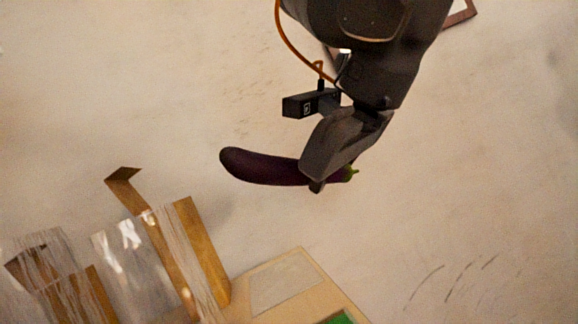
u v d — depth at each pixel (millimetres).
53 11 734
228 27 789
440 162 852
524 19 909
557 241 890
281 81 801
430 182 845
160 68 762
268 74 798
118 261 728
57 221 714
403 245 826
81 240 720
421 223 836
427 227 838
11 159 707
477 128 872
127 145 743
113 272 726
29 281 573
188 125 765
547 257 884
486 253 858
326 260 796
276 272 617
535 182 889
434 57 864
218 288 566
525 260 874
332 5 333
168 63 765
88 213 724
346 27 345
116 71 747
